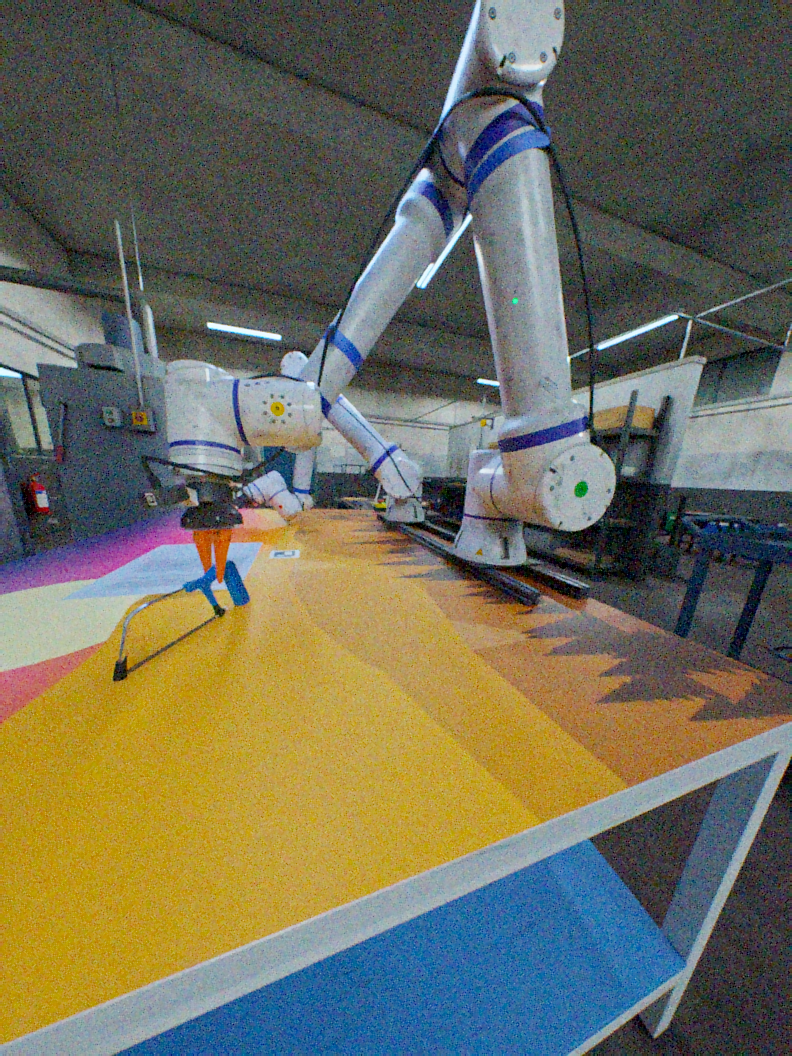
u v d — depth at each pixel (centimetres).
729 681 37.6
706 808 88.0
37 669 34.4
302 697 31.8
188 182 321.5
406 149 263.8
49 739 25.8
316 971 42.8
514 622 50.9
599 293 477.8
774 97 231.7
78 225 386.3
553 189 311.1
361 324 54.6
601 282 451.7
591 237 336.6
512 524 72.7
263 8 198.2
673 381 262.7
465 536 77.6
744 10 190.4
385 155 260.2
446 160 48.3
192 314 598.6
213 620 47.2
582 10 193.2
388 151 260.2
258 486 127.8
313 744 26.4
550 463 50.0
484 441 528.8
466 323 587.5
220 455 42.7
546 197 42.1
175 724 27.8
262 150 254.2
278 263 440.8
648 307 509.4
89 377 173.6
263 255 425.8
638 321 553.8
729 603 248.9
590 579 294.9
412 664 38.3
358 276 50.1
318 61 222.6
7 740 25.5
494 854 20.1
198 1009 16.5
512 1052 37.4
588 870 55.3
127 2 197.6
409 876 18.0
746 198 312.5
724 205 321.2
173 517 141.1
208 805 21.3
